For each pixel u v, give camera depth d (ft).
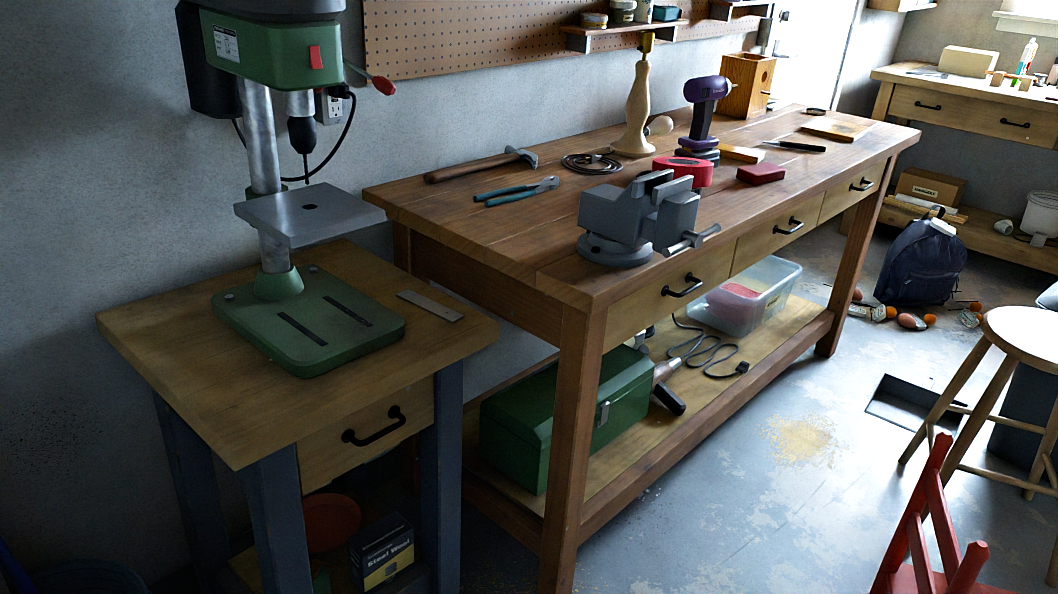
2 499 4.207
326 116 4.668
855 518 6.698
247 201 3.753
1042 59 11.655
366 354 3.933
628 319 4.760
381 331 3.956
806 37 10.070
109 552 4.863
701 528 6.468
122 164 4.018
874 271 11.637
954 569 3.746
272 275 4.159
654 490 6.861
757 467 7.244
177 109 4.129
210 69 3.761
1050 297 6.864
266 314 4.039
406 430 4.298
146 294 4.395
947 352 9.497
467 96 5.748
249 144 3.817
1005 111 10.713
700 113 5.928
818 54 10.593
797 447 7.558
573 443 4.786
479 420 5.987
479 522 6.368
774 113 8.209
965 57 11.588
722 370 7.587
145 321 4.091
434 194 5.248
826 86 11.279
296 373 3.673
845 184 7.128
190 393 3.535
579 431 4.766
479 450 6.132
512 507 5.736
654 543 6.278
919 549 4.312
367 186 5.339
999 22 11.851
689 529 6.448
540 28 5.966
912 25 12.762
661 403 7.002
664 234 4.094
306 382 3.673
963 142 12.797
